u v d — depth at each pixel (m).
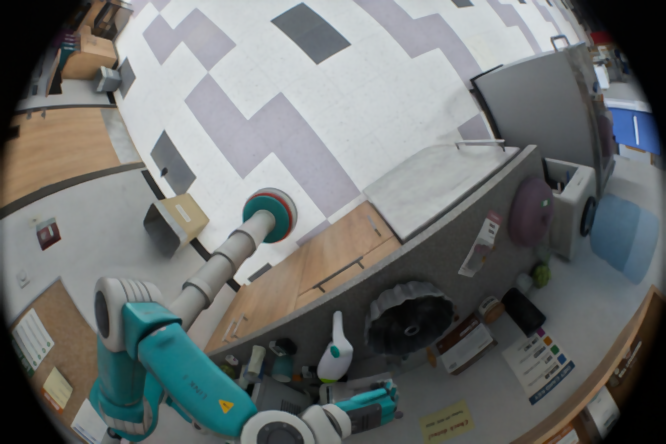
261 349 0.600
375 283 0.495
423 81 0.999
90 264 0.479
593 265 0.289
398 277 0.489
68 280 0.298
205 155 1.189
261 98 1.059
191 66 0.888
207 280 0.540
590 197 0.279
